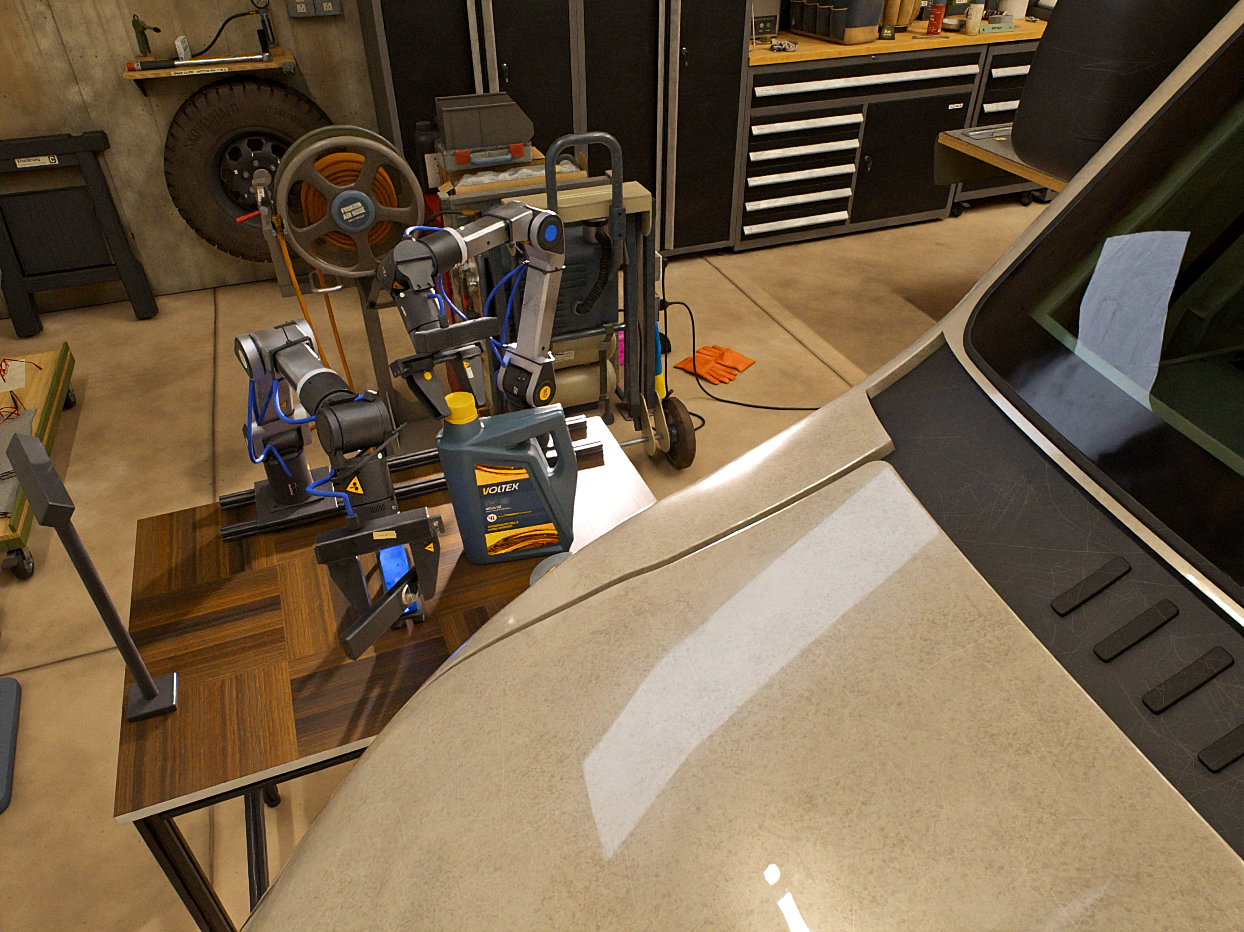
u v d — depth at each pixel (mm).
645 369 2817
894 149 4425
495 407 2743
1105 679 547
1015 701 548
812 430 837
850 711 583
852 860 511
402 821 667
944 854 497
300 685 1189
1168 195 698
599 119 3792
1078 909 453
